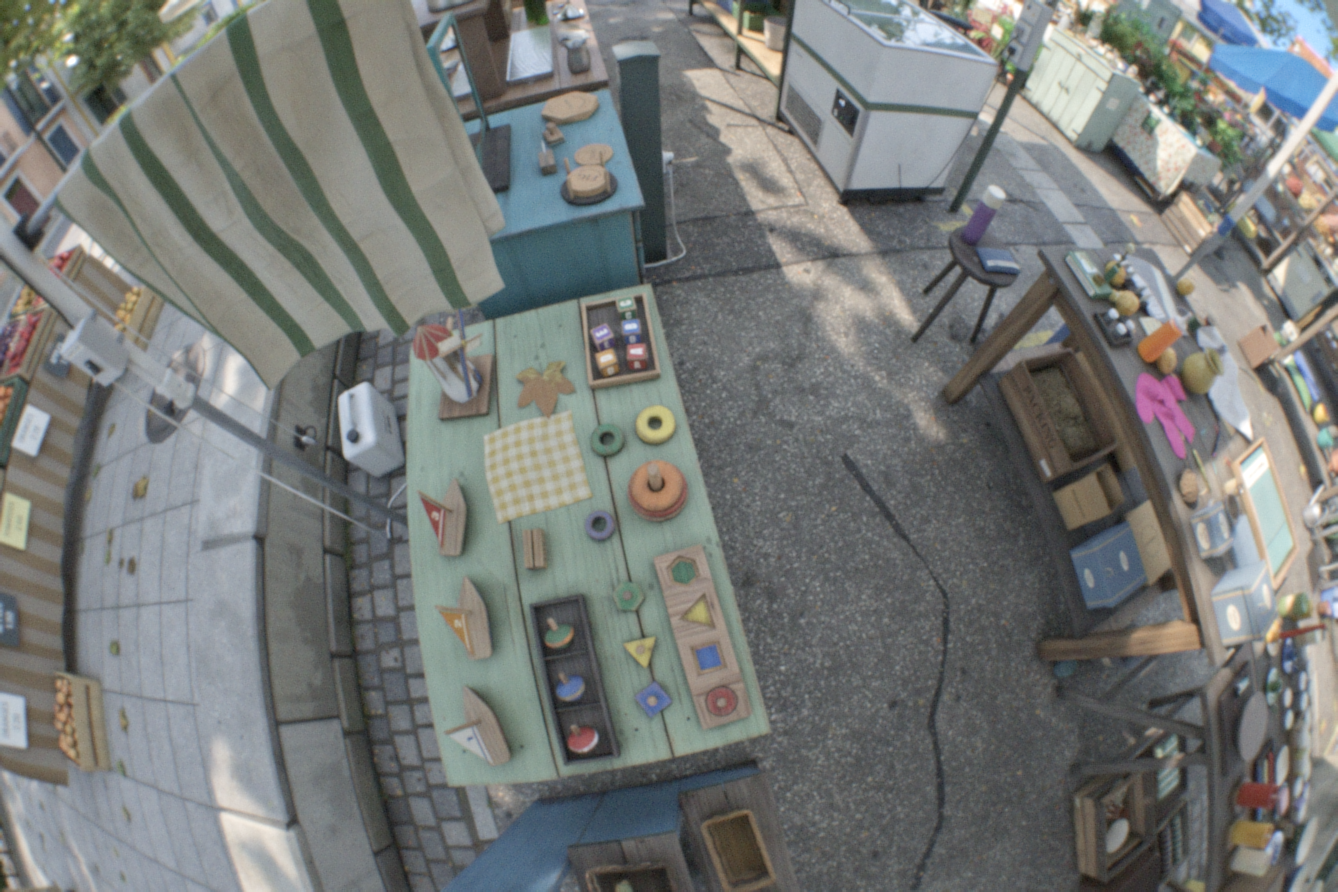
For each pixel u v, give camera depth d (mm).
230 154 307
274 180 383
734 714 729
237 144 308
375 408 1491
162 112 214
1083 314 948
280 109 302
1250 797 376
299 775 822
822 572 1482
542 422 959
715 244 2036
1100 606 1112
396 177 447
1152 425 820
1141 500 1315
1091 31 2372
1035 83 2789
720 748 1261
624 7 3485
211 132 269
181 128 248
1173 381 865
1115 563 1109
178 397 554
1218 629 610
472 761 690
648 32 3140
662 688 762
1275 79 863
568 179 900
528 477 912
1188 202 2144
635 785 1209
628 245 1069
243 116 292
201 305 443
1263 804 323
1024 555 1487
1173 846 803
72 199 189
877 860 1080
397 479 1592
